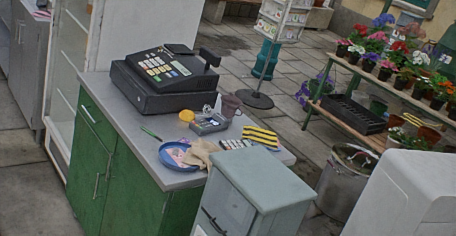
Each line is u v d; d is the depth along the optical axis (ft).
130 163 5.511
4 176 8.308
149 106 5.871
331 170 9.819
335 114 12.834
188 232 5.407
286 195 4.053
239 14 25.261
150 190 5.139
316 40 25.235
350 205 9.684
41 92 8.837
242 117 6.705
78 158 7.003
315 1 27.101
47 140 9.139
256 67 16.913
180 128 5.884
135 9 6.698
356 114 12.913
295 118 14.431
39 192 8.176
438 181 6.561
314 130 13.983
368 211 7.368
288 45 22.554
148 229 5.252
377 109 13.168
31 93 8.924
